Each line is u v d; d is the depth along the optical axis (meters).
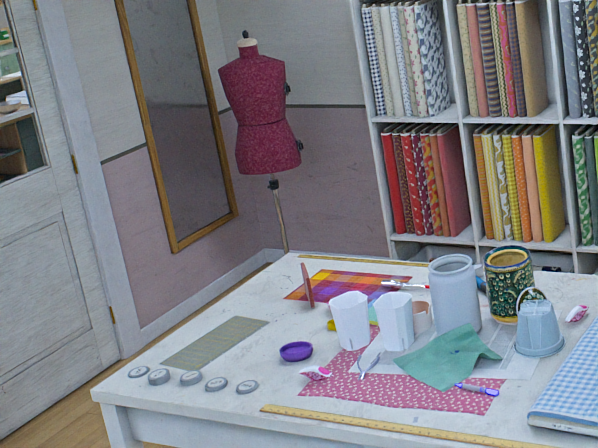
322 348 2.781
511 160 4.642
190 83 5.167
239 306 3.118
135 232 4.816
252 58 4.758
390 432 2.329
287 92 4.842
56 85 4.363
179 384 2.663
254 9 5.275
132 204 4.797
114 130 4.688
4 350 4.135
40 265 4.302
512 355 2.628
